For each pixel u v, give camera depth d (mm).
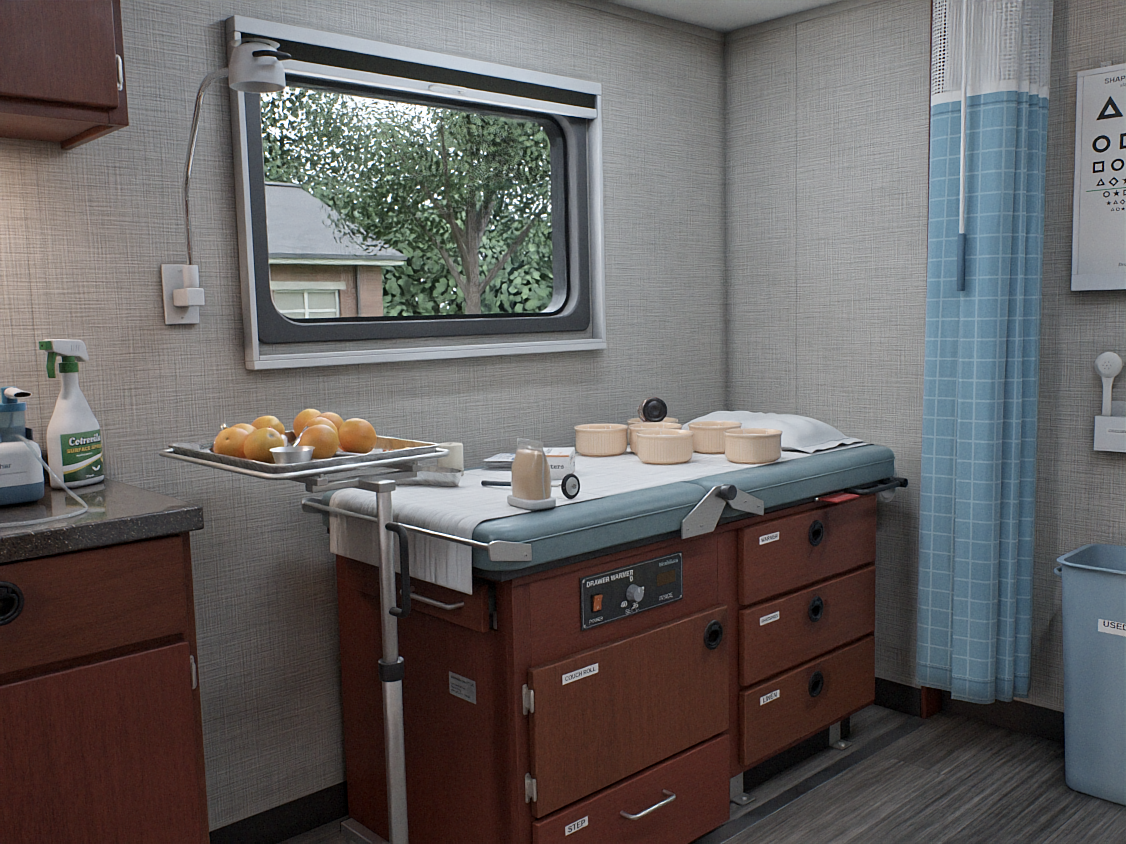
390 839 1685
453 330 2523
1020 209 2430
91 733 1548
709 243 3186
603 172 2853
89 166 1930
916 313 2788
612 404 2935
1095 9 2480
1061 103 2557
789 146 3035
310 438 1710
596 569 1987
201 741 1690
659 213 3020
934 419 2598
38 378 1891
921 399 2800
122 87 1674
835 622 2552
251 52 1696
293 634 2285
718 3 2864
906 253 2794
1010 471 2498
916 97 2732
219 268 2115
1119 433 2478
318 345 2282
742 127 3155
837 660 2570
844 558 2562
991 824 2290
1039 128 2483
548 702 1893
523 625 1866
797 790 2472
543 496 1918
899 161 2784
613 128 2869
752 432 2518
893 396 2862
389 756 1665
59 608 1506
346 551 2137
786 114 3034
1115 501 2549
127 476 2014
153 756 1616
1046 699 2722
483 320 2585
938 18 2534
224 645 2175
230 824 2208
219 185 2104
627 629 2059
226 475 2154
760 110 3100
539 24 2661
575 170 2775
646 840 2108
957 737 2754
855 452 2586
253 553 2207
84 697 1538
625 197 2919
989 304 2449
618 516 1963
